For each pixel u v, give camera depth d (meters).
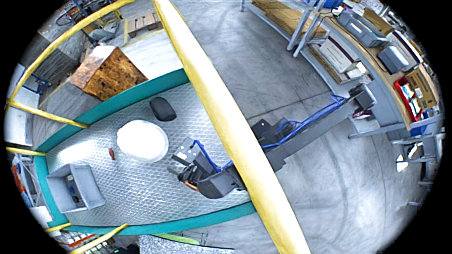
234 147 0.103
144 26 1.779
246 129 0.106
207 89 0.112
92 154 0.683
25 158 1.224
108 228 0.541
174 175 0.657
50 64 1.223
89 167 0.645
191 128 0.709
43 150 0.636
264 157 0.105
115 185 0.642
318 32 1.431
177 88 0.761
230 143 0.104
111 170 0.662
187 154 0.342
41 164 0.595
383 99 0.807
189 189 0.641
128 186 0.642
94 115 0.669
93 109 0.615
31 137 1.473
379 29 0.635
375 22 0.611
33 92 1.523
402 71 0.681
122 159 0.677
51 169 0.651
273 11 1.510
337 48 1.098
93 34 1.479
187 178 0.407
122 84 1.093
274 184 0.096
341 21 0.763
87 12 1.998
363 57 0.784
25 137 1.283
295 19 1.466
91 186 0.583
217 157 0.675
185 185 0.646
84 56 1.860
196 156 0.349
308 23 1.451
